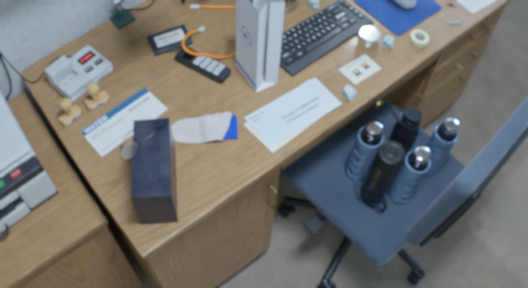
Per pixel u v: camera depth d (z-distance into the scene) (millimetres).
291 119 1298
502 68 2426
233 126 1282
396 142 1325
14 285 1134
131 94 1327
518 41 2542
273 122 1291
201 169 1219
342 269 1864
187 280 1483
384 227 1494
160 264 1260
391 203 1536
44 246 1177
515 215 1997
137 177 1050
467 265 1879
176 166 1221
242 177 1213
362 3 1536
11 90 1392
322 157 1611
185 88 1342
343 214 1513
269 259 1876
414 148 1642
